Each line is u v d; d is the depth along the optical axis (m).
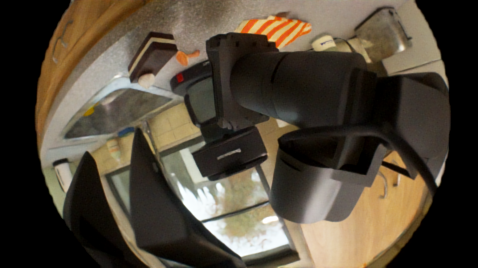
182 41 0.305
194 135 0.820
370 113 0.075
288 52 0.116
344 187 0.089
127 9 0.237
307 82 0.083
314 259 0.469
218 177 0.441
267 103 0.115
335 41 0.733
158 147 0.820
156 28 0.226
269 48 0.165
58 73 0.249
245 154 0.444
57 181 0.475
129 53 0.248
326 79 0.074
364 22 0.483
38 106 0.268
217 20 0.284
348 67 0.067
